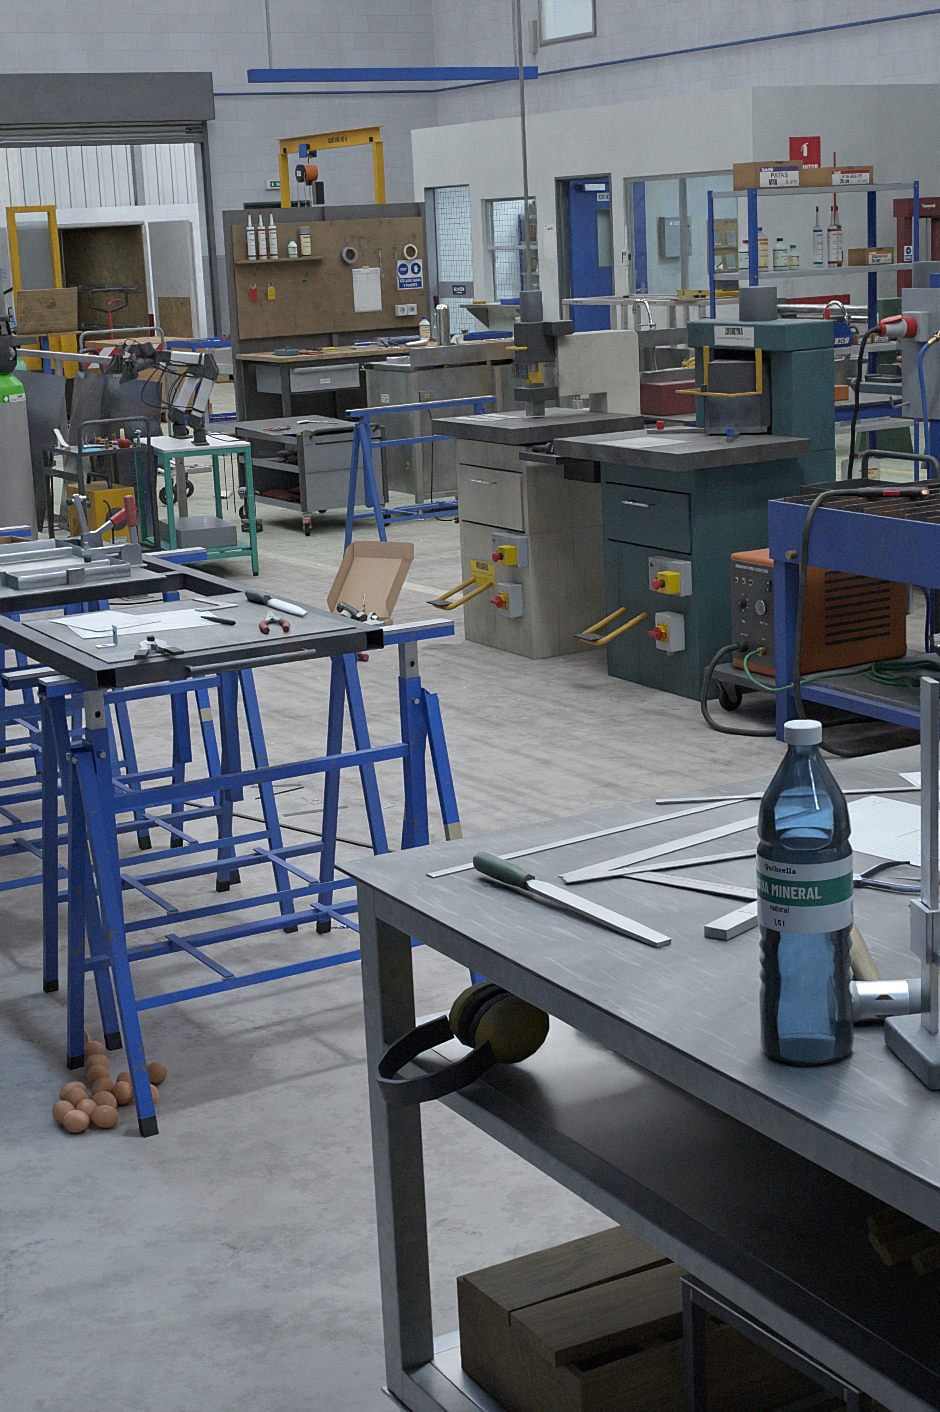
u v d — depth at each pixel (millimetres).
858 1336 1932
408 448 12535
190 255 24816
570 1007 2253
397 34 26165
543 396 8519
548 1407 2575
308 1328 3388
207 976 5018
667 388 8804
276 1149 4055
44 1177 3981
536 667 8297
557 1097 2488
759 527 7583
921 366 7232
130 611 4563
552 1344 2531
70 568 5098
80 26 24236
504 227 21452
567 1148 2351
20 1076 4470
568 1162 2316
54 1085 4413
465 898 2524
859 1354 1902
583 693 7806
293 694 8023
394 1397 2811
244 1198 3855
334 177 26071
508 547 8320
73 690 4118
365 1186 3880
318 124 25853
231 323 14397
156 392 10693
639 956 2298
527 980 2327
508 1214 3744
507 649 8617
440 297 21077
